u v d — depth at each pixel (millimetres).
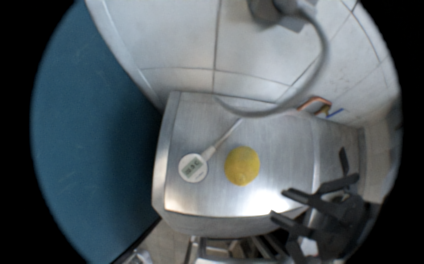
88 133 129
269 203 239
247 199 242
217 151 274
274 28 124
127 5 73
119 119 230
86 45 72
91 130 137
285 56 172
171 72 256
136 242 202
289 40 136
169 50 189
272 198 244
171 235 845
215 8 109
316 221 237
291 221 79
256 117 96
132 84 262
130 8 81
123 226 177
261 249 419
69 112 76
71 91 74
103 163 169
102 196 142
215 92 332
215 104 310
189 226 272
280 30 124
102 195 143
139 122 330
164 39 162
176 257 722
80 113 104
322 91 229
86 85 108
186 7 106
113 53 165
